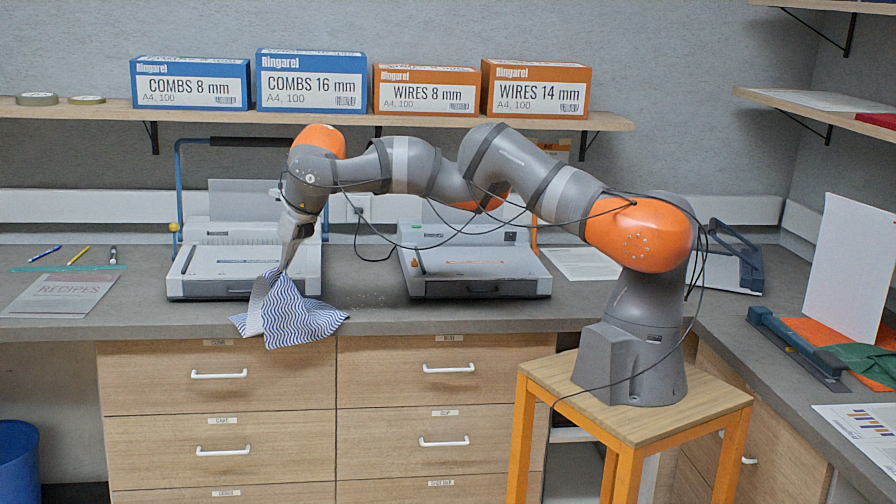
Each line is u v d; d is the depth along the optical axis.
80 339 1.928
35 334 1.907
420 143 1.799
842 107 2.168
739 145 2.685
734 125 2.658
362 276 2.323
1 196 2.352
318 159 1.743
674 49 2.539
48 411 2.513
